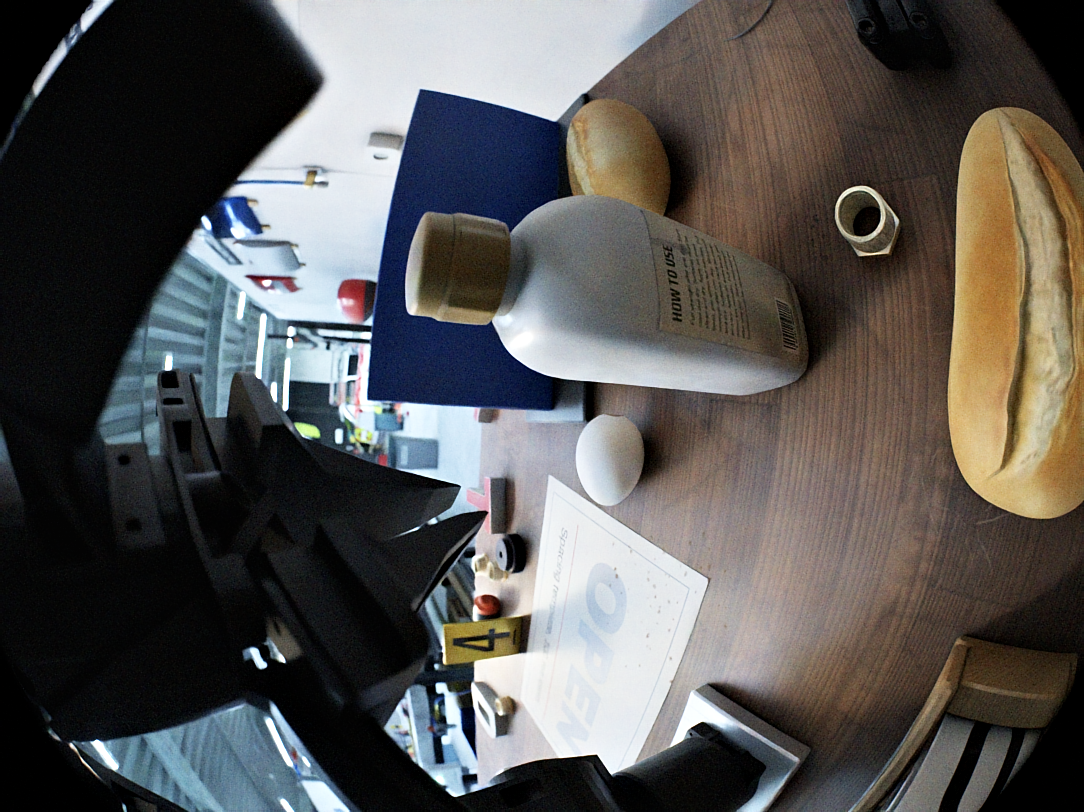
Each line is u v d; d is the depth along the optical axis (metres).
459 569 3.148
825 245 0.145
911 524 0.104
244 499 0.065
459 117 0.330
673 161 0.238
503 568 0.418
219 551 0.060
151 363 2.968
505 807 0.095
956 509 0.086
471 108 0.335
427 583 0.084
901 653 0.091
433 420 5.407
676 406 0.238
